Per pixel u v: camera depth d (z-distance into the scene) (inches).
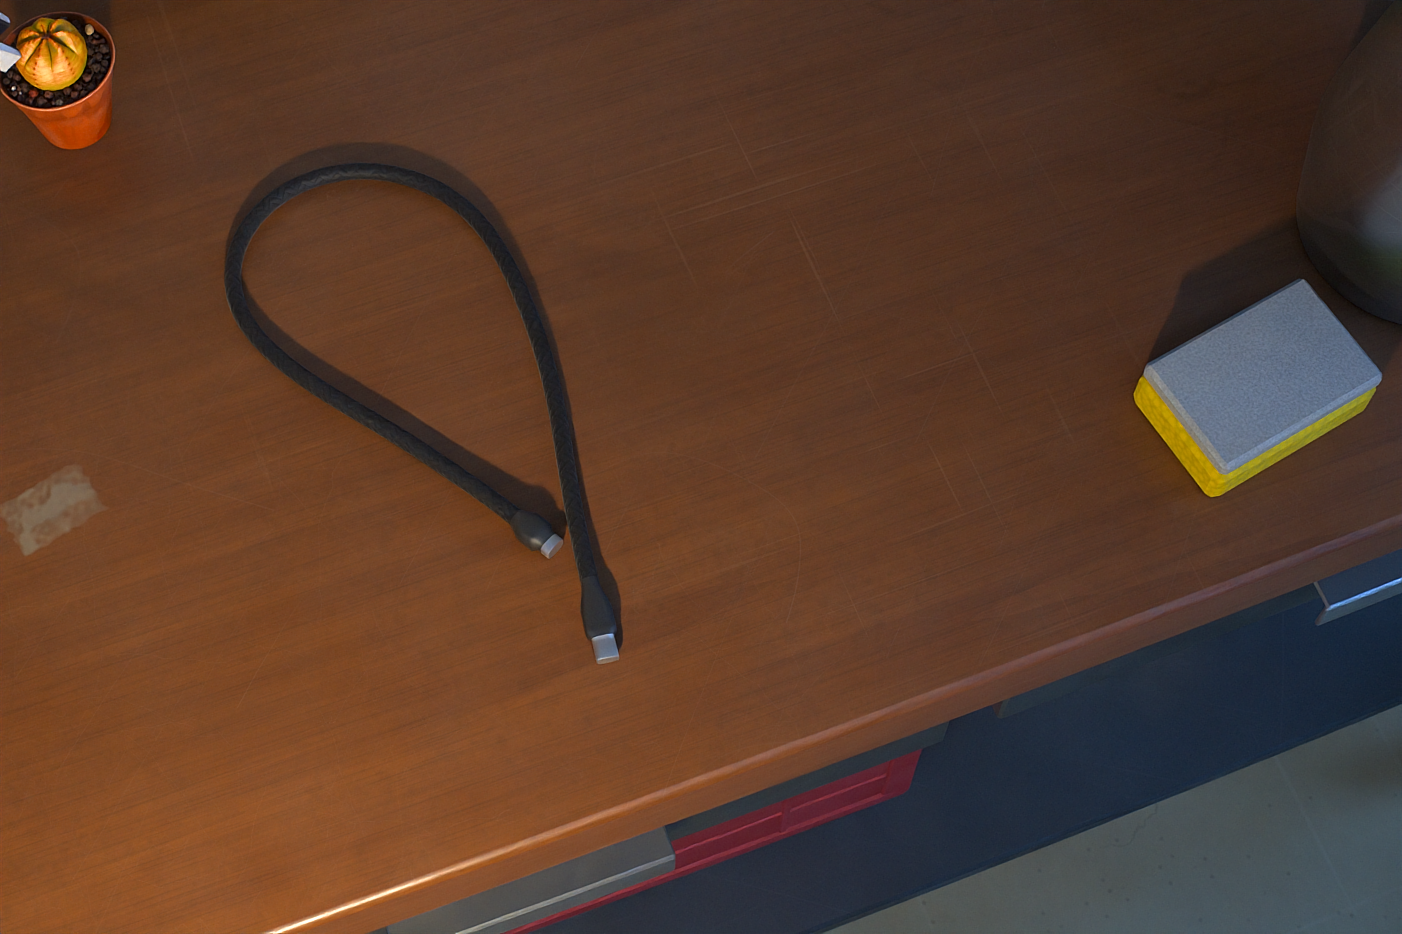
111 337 38.22
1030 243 39.52
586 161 40.06
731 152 40.23
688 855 60.85
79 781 34.63
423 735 35.14
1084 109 40.86
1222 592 36.70
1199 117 40.86
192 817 34.43
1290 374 37.01
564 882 37.85
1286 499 37.37
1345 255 37.99
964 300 38.96
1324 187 37.50
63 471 37.05
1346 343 37.31
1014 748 64.34
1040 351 38.54
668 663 35.79
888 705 35.56
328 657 35.69
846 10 41.74
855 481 37.33
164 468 37.12
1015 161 40.30
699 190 39.84
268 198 39.18
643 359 38.27
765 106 40.70
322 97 40.57
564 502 36.76
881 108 40.75
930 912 69.31
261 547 36.52
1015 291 39.06
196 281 38.76
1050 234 39.62
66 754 34.82
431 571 36.41
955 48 41.41
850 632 36.11
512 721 35.29
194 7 41.44
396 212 39.49
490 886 35.39
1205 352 37.16
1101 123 40.73
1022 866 70.05
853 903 62.17
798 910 62.05
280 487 37.02
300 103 40.50
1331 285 39.12
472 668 35.67
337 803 34.60
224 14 41.38
